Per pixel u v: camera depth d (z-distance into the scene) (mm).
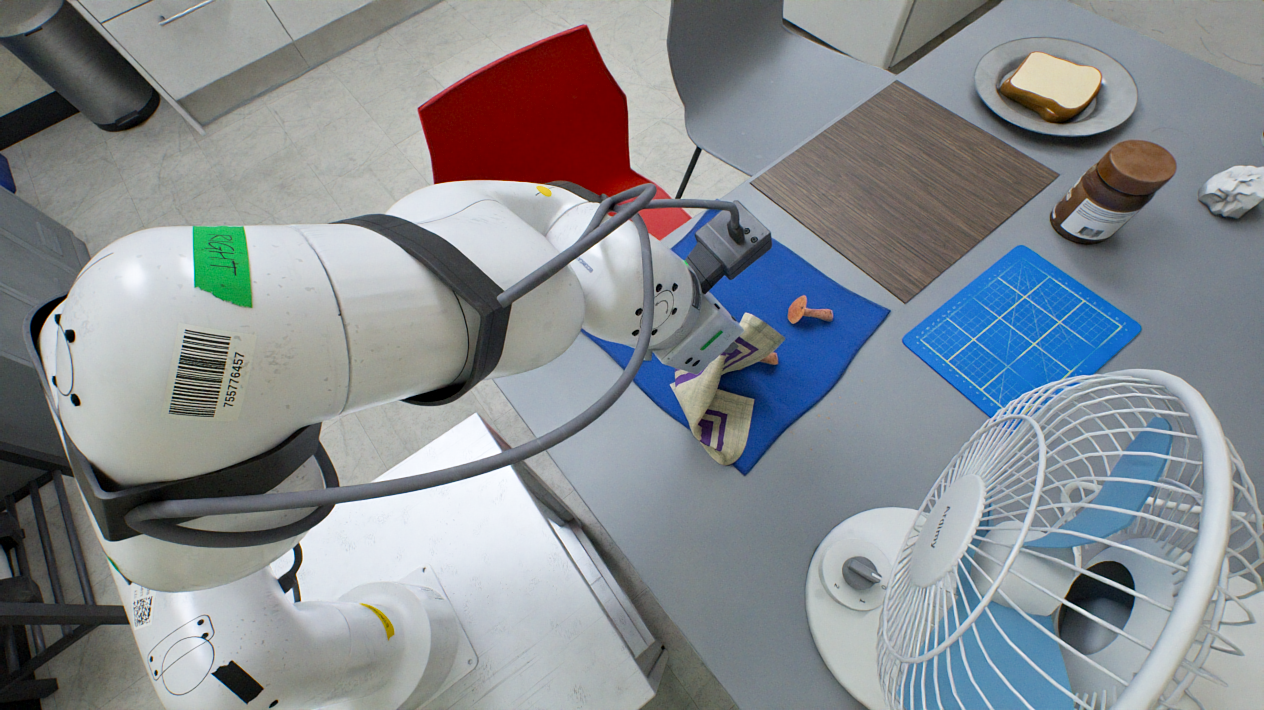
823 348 681
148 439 164
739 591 569
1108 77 818
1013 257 713
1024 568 297
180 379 157
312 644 371
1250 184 683
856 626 522
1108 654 281
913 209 762
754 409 654
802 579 569
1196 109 798
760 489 614
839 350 677
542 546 605
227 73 2030
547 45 905
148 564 199
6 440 1371
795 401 652
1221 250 693
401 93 2131
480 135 946
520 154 1020
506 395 695
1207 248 696
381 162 1968
